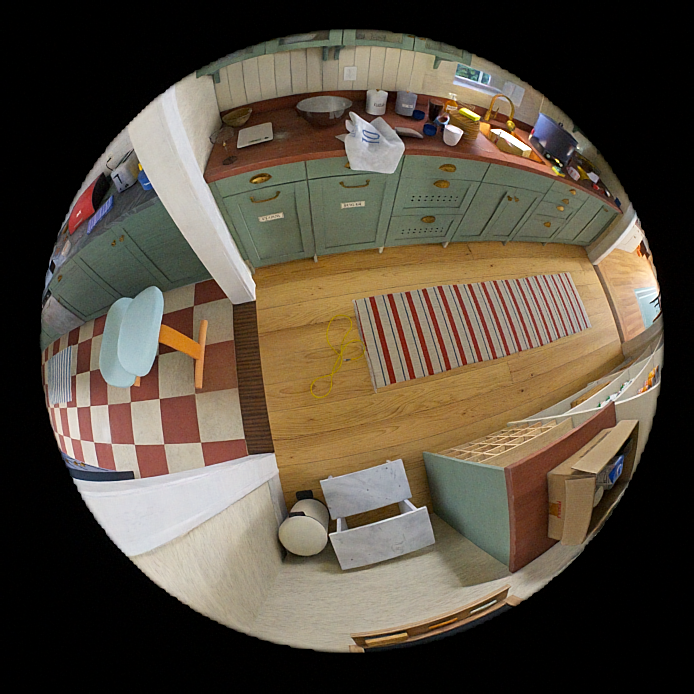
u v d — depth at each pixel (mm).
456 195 1339
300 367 1578
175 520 388
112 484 310
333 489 1150
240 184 1011
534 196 1323
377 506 1129
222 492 667
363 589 668
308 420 1486
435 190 1290
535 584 309
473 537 815
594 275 1984
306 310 1689
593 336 1750
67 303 1136
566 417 963
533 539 506
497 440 1250
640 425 442
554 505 511
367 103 1012
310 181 1106
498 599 326
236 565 562
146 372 1041
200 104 684
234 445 1415
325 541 967
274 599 600
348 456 1433
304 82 936
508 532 575
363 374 1581
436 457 1218
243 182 1005
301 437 1455
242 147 940
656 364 718
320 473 1396
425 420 1510
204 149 864
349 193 1241
